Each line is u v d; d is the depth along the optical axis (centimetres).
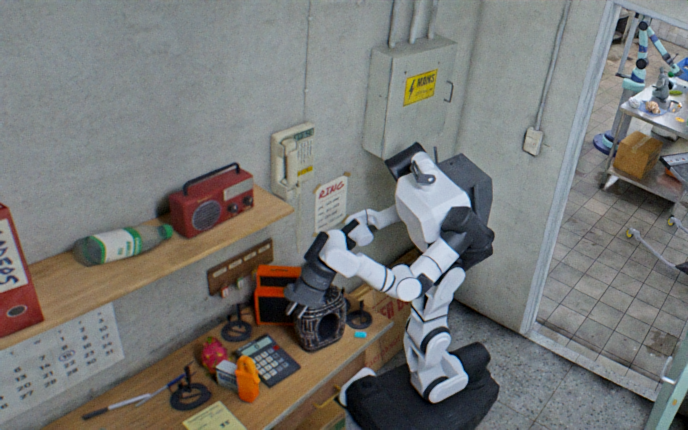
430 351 219.8
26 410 128.9
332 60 185.4
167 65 128.9
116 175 126.8
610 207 488.5
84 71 112.2
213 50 139.7
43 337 125.4
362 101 209.5
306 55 173.0
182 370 157.9
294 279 181.0
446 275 209.3
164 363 157.7
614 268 413.2
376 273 163.3
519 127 278.5
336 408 223.9
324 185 206.0
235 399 156.3
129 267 124.2
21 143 107.2
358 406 229.9
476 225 180.8
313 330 176.0
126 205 131.9
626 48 551.9
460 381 246.5
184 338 164.6
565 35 254.9
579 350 329.8
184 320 162.2
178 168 142.5
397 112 214.7
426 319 214.7
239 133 158.6
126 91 121.8
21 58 102.2
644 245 452.6
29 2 100.1
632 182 502.3
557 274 386.4
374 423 224.6
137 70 122.4
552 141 275.3
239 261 175.2
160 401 147.7
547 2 252.2
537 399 288.0
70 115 113.0
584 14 248.8
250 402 156.9
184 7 127.4
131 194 132.2
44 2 101.9
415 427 232.0
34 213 114.0
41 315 105.7
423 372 229.5
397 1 200.2
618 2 243.4
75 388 137.3
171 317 157.2
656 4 237.6
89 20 109.5
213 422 147.8
